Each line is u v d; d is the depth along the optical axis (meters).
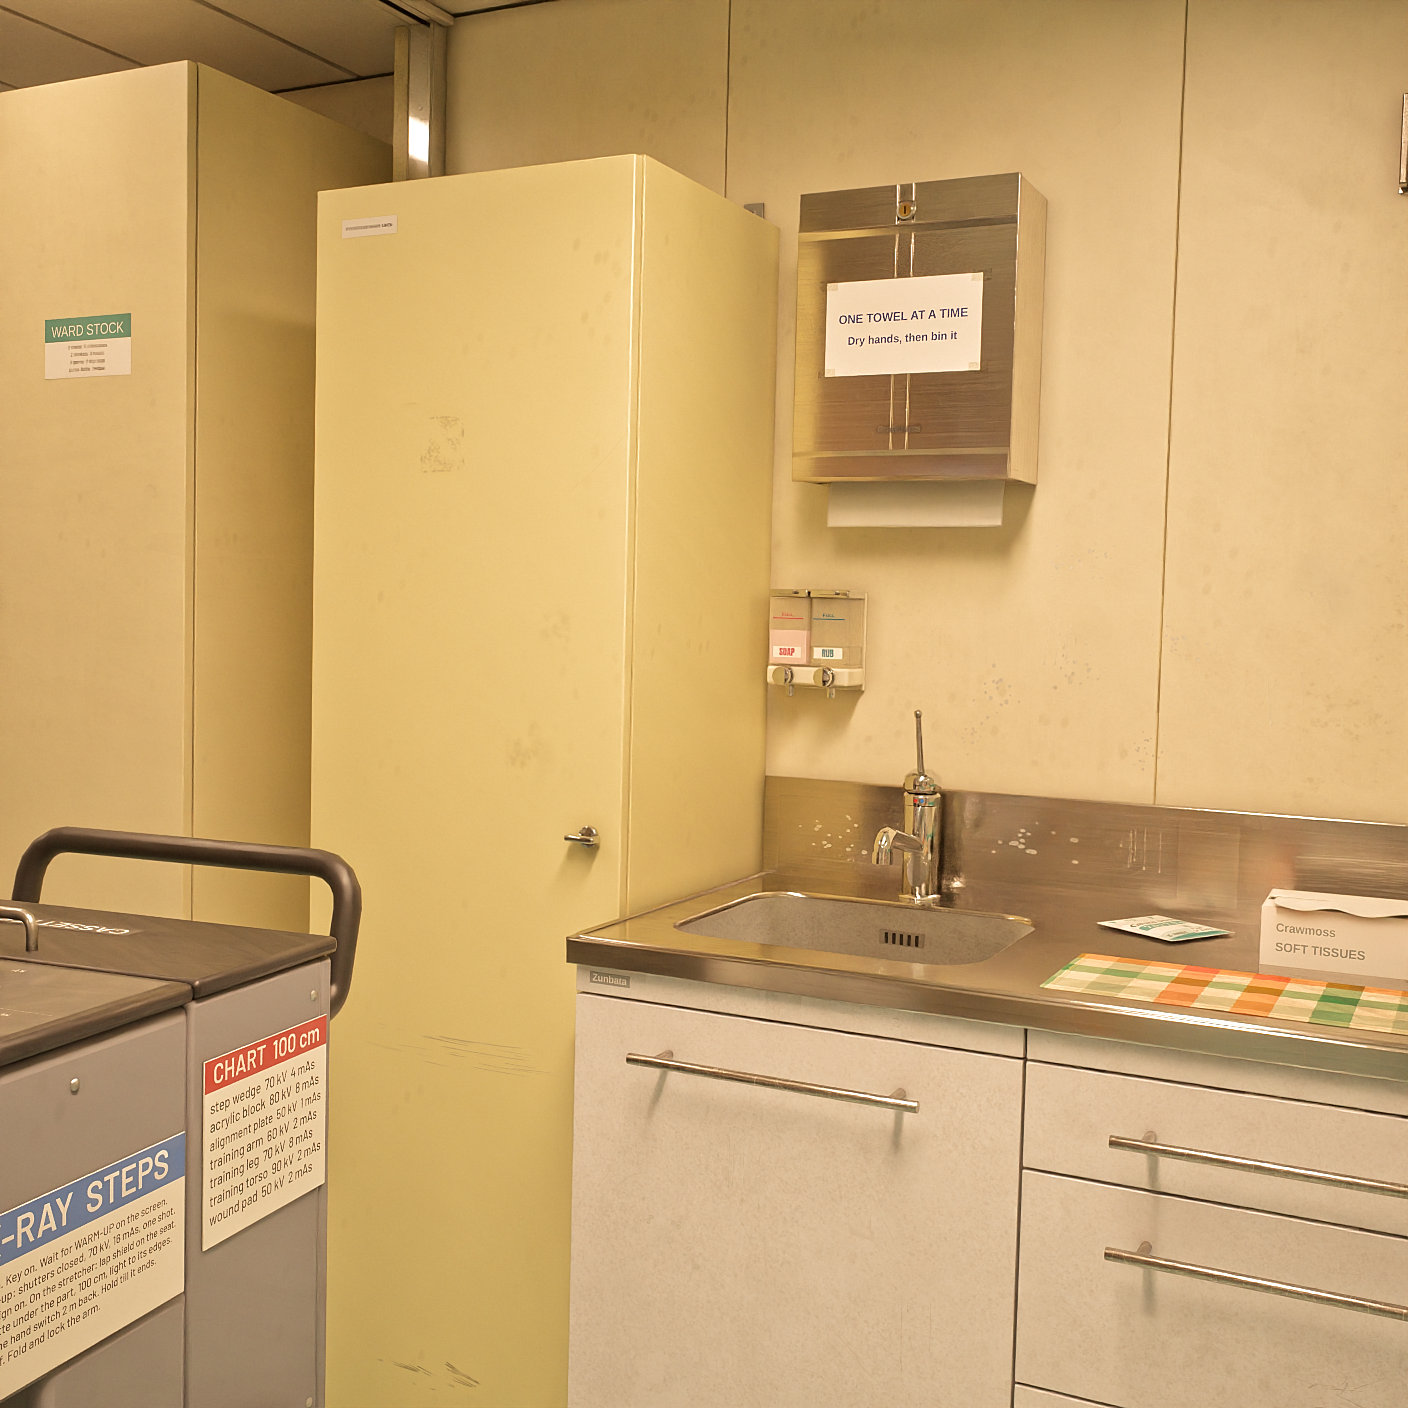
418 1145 1.996
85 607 2.303
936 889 2.030
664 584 1.911
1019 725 2.039
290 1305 1.367
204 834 2.270
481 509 1.918
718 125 2.197
